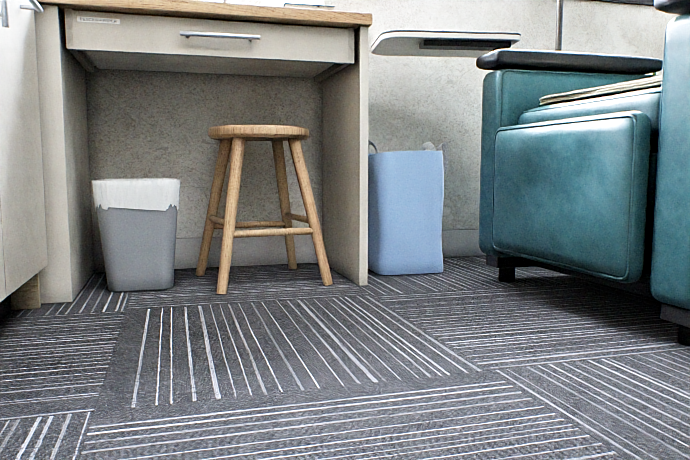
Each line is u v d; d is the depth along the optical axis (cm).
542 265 169.9
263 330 123.3
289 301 150.0
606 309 141.7
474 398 87.1
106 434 75.3
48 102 143.0
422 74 215.0
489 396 87.8
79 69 172.7
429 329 124.1
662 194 111.2
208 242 183.5
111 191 154.6
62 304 146.5
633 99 122.6
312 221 169.4
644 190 115.1
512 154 152.6
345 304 146.7
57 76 142.9
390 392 89.4
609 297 154.8
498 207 160.9
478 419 79.8
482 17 219.2
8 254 109.7
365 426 77.6
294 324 128.0
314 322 129.7
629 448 71.6
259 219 204.2
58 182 145.4
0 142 106.7
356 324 128.0
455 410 82.8
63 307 143.4
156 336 118.9
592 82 172.5
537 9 225.0
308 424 78.2
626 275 117.3
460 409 83.1
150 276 161.5
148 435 75.0
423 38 174.7
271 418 80.1
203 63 171.4
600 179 121.9
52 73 142.5
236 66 176.5
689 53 104.5
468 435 75.1
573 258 131.0
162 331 122.5
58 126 144.1
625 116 116.2
